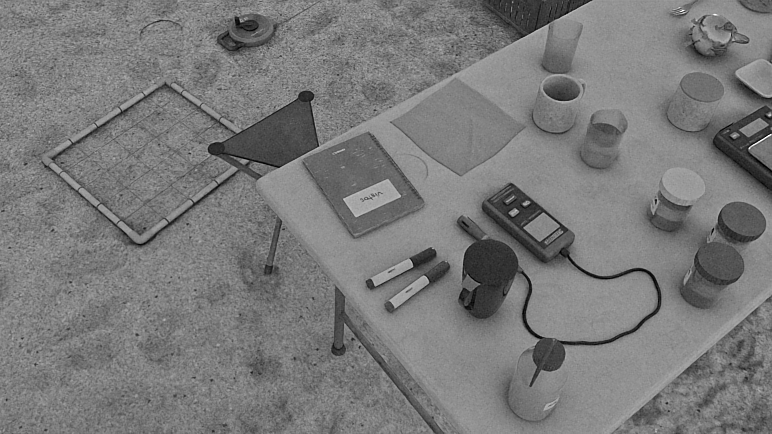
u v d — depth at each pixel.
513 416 1.108
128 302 2.070
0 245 2.185
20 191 2.310
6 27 2.794
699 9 1.708
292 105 1.952
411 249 1.291
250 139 1.879
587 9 1.705
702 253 1.171
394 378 1.714
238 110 2.533
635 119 1.490
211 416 1.870
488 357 1.166
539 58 1.600
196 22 2.819
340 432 1.847
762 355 1.985
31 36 2.763
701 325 1.204
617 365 1.160
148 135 2.460
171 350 1.981
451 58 2.706
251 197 2.302
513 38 2.777
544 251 1.257
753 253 1.292
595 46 1.626
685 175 1.270
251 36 2.721
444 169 1.405
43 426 1.851
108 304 2.065
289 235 2.215
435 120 1.483
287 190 1.370
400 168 1.405
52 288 2.096
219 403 1.891
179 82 2.612
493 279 1.092
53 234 2.210
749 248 1.298
